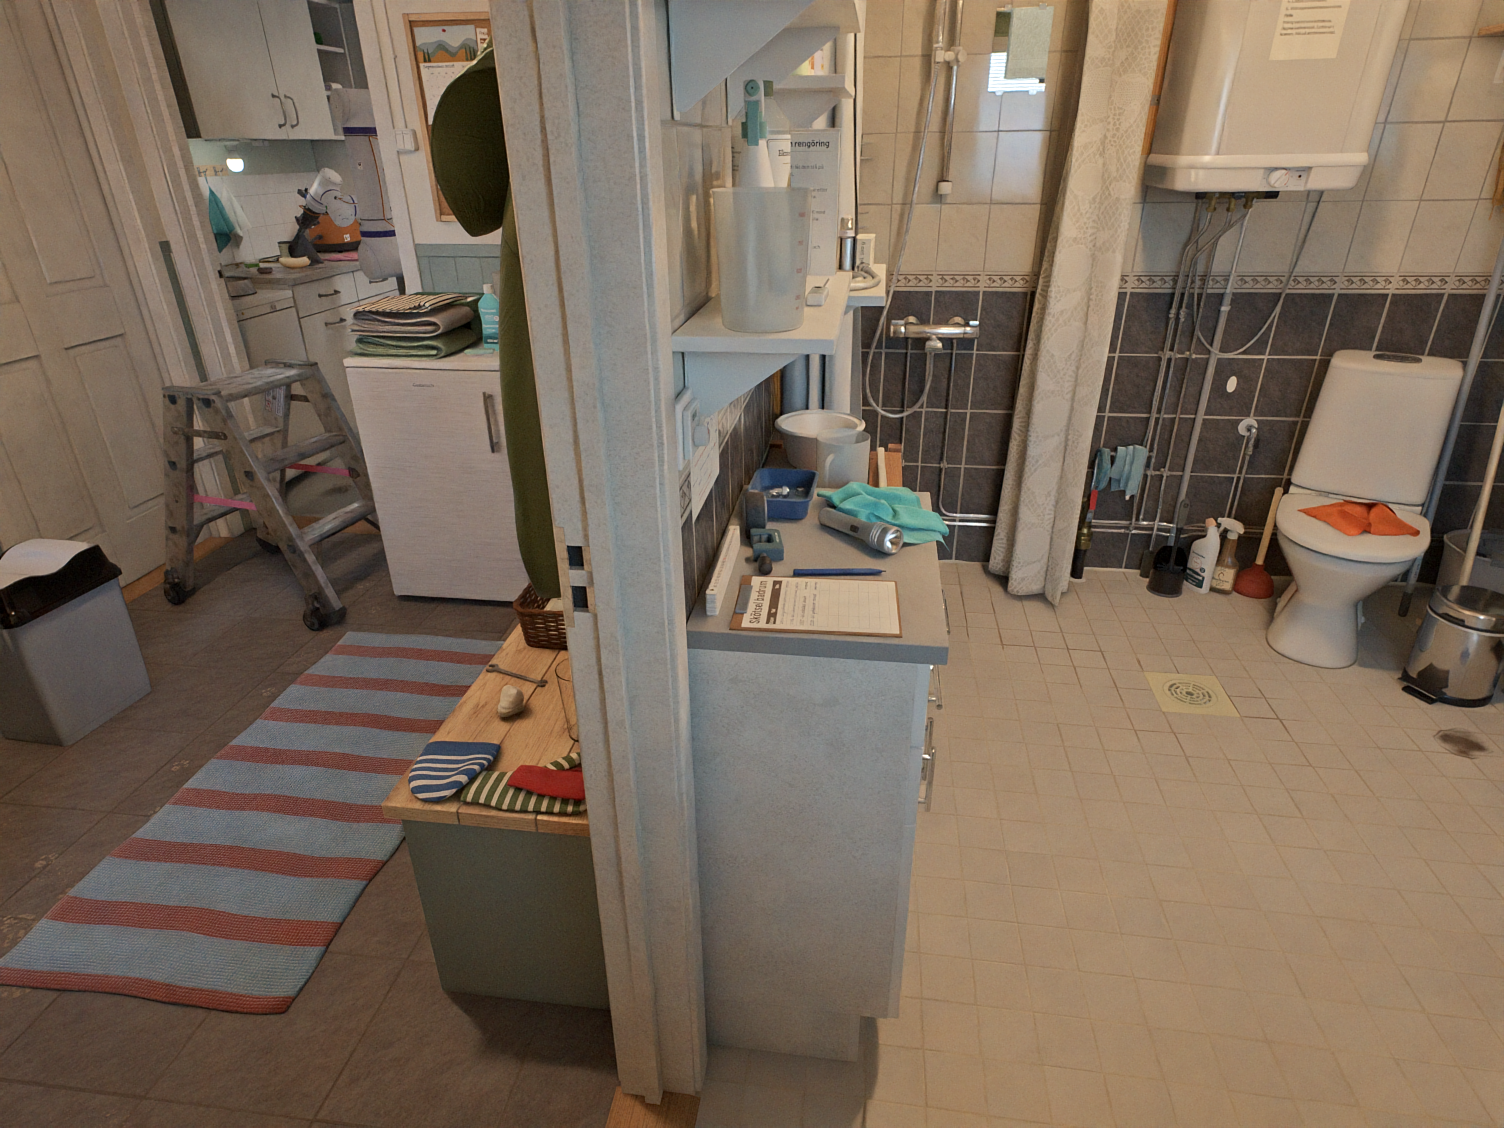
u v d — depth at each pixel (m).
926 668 1.139
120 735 2.356
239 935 1.749
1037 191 2.684
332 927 1.759
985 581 3.118
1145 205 2.660
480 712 1.652
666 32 0.922
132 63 2.887
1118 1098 1.442
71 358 2.894
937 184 2.699
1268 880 1.858
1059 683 2.532
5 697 2.265
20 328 2.709
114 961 1.695
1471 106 2.448
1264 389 2.844
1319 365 2.790
